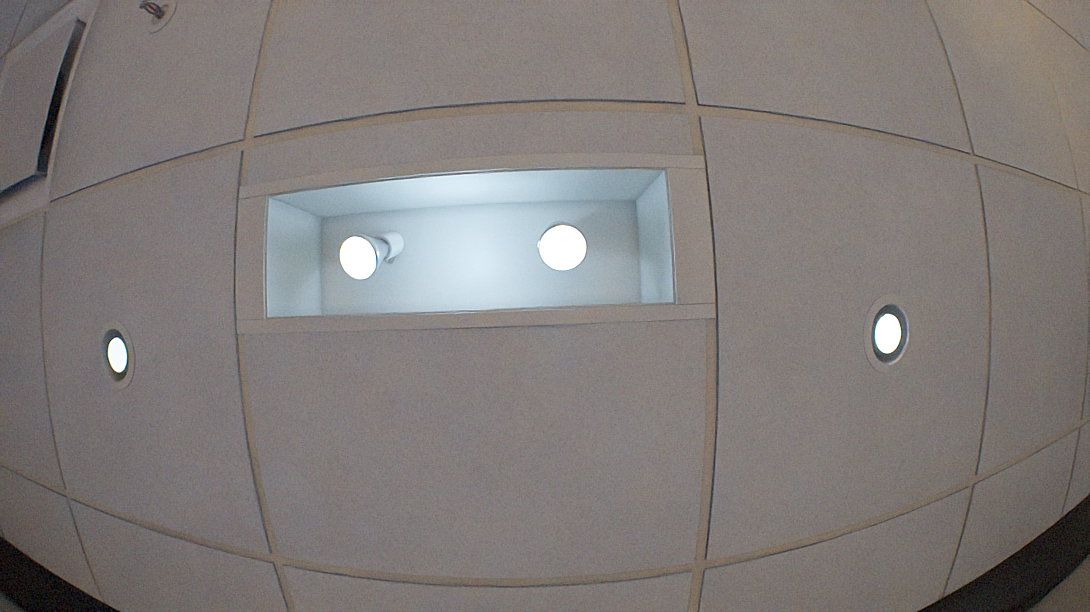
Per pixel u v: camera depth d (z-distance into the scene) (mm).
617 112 473
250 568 473
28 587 412
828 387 473
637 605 473
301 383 473
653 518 473
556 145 473
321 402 473
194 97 473
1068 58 473
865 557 473
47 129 640
